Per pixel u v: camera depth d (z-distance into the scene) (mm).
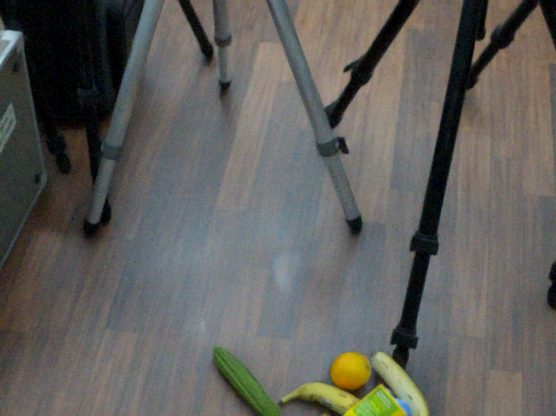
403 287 2058
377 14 2679
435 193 1788
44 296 2035
